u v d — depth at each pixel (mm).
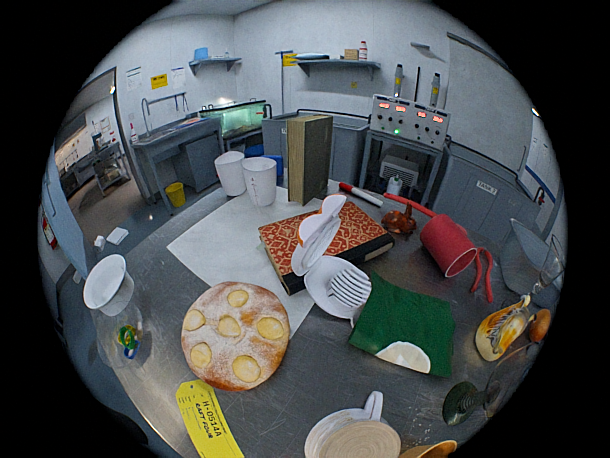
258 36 1796
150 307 254
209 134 2081
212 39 1673
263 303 244
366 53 1338
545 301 164
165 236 387
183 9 789
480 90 997
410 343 202
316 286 271
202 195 2274
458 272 298
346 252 313
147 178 1989
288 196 466
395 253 353
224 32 1726
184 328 218
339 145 1594
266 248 356
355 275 265
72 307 872
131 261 325
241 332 213
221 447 116
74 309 869
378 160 2082
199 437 120
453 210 1335
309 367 209
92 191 2930
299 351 225
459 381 161
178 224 420
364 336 205
